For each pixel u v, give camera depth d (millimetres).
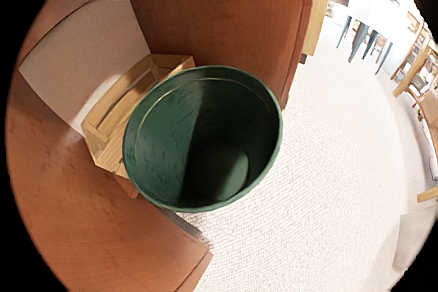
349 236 264
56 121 157
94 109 292
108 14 204
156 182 213
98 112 311
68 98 208
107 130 367
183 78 276
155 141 285
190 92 314
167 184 254
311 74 749
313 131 525
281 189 417
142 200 304
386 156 388
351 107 583
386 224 212
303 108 596
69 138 188
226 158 491
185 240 238
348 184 378
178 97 307
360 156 427
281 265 271
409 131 413
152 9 264
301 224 341
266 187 428
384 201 278
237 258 304
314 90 663
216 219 383
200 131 445
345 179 392
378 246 172
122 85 368
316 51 963
